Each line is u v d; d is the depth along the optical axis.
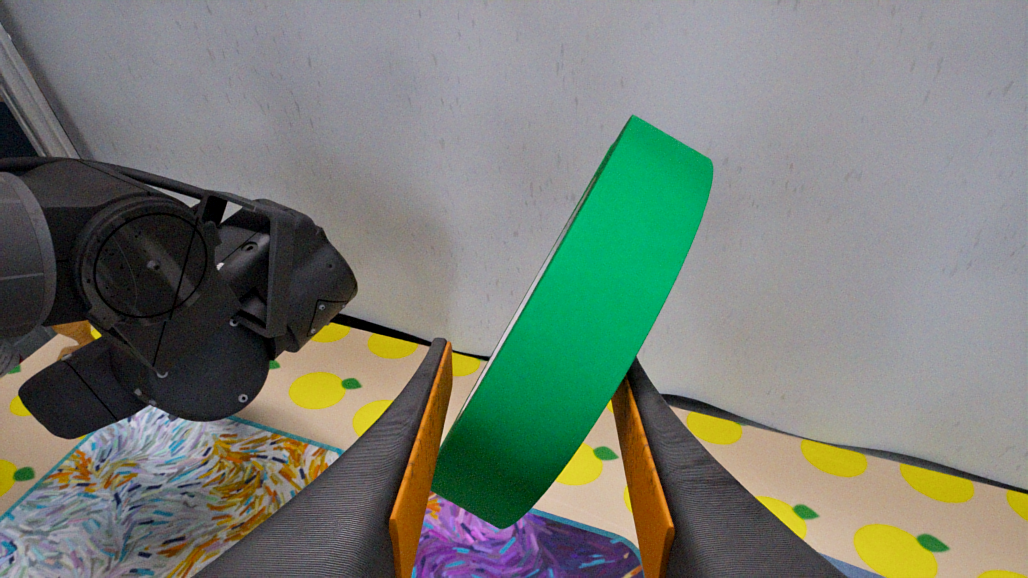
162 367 0.249
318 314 0.313
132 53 0.439
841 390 0.418
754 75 0.313
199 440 0.467
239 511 0.421
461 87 0.367
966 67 0.272
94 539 0.408
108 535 0.410
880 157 0.311
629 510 0.418
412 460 0.100
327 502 0.088
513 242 0.438
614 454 0.453
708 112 0.331
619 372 0.117
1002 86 0.272
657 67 0.319
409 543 0.097
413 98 0.380
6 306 0.189
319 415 0.486
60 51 0.461
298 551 0.079
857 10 0.276
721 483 0.095
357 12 0.357
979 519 0.408
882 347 0.385
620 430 0.131
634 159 0.131
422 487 0.108
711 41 0.306
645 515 0.102
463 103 0.373
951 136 0.292
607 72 0.330
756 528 0.086
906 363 0.390
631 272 0.119
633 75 0.326
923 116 0.291
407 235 0.466
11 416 0.491
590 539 0.401
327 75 0.398
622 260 0.119
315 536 0.082
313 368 0.524
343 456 0.099
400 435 0.105
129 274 0.222
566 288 0.117
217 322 0.265
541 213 0.411
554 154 0.377
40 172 0.230
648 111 0.336
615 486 0.432
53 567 0.394
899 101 0.291
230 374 0.289
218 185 0.505
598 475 0.439
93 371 0.318
